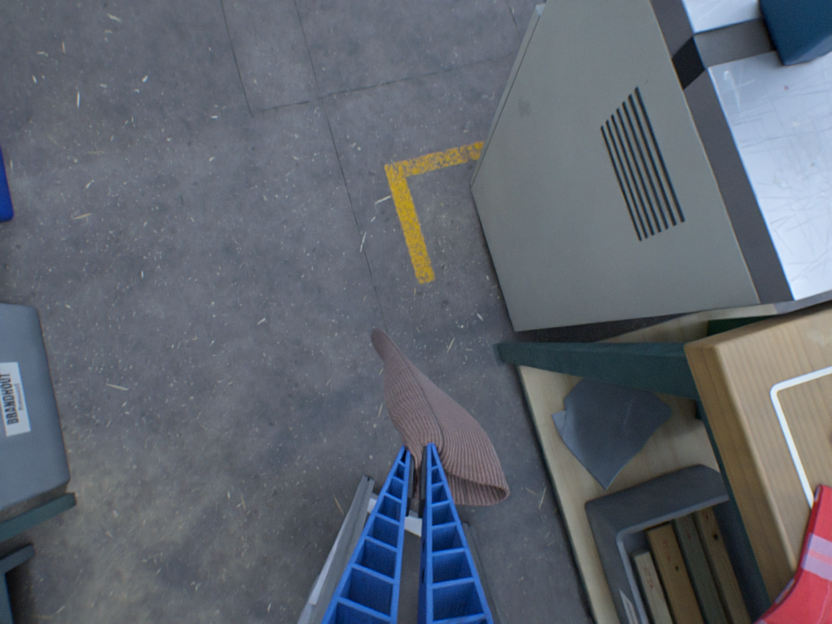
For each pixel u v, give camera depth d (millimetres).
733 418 298
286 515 1109
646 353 435
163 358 1136
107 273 1153
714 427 321
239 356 1147
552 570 1131
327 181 1216
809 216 310
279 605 1083
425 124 1253
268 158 1214
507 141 774
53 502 1020
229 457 1117
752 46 326
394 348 272
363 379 1159
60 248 1153
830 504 281
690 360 327
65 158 1181
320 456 1130
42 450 1030
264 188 1204
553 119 579
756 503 299
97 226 1165
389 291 1191
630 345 514
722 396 303
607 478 978
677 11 332
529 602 1118
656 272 449
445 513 131
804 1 293
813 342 299
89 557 1071
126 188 1182
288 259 1185
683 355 376
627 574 794
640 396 1003
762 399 292
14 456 958
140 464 1103
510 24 1306
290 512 1110
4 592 970
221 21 1253
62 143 1186
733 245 341
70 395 1112
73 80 1208
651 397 1005
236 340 1152
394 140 1242
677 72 348
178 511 1095
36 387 1061
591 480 977
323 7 1277
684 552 948
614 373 516
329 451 1133
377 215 1213
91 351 1127
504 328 1197
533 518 1143
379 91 1256
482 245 1221
